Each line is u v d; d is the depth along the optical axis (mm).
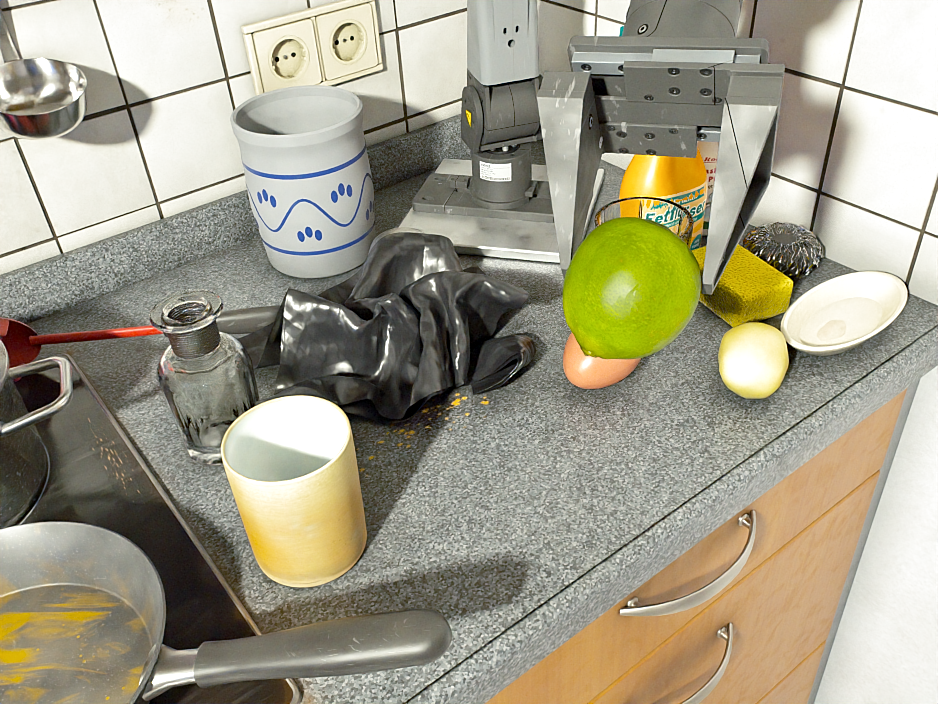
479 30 805
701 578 724
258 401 659
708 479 635
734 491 635
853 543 940
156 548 608
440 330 724
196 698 515
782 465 667
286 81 909
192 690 520
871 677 1067
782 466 668
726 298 769
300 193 815
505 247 887
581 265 443
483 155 910
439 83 1042
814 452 695
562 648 623
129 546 551
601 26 973
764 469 650
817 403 693
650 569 607
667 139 495
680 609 655
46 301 851
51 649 542
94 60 797
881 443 844
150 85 837
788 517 783
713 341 764
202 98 873
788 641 960
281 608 567
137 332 780
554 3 1019
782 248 819
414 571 584
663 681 779
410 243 799
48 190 825
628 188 810
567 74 462
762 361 672
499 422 696
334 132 793
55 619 560
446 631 455
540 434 683
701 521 623
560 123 457
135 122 845
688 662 797
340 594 573
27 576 578
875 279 795
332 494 537
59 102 777
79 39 782
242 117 845
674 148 500
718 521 642
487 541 601
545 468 653
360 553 591
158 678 480
